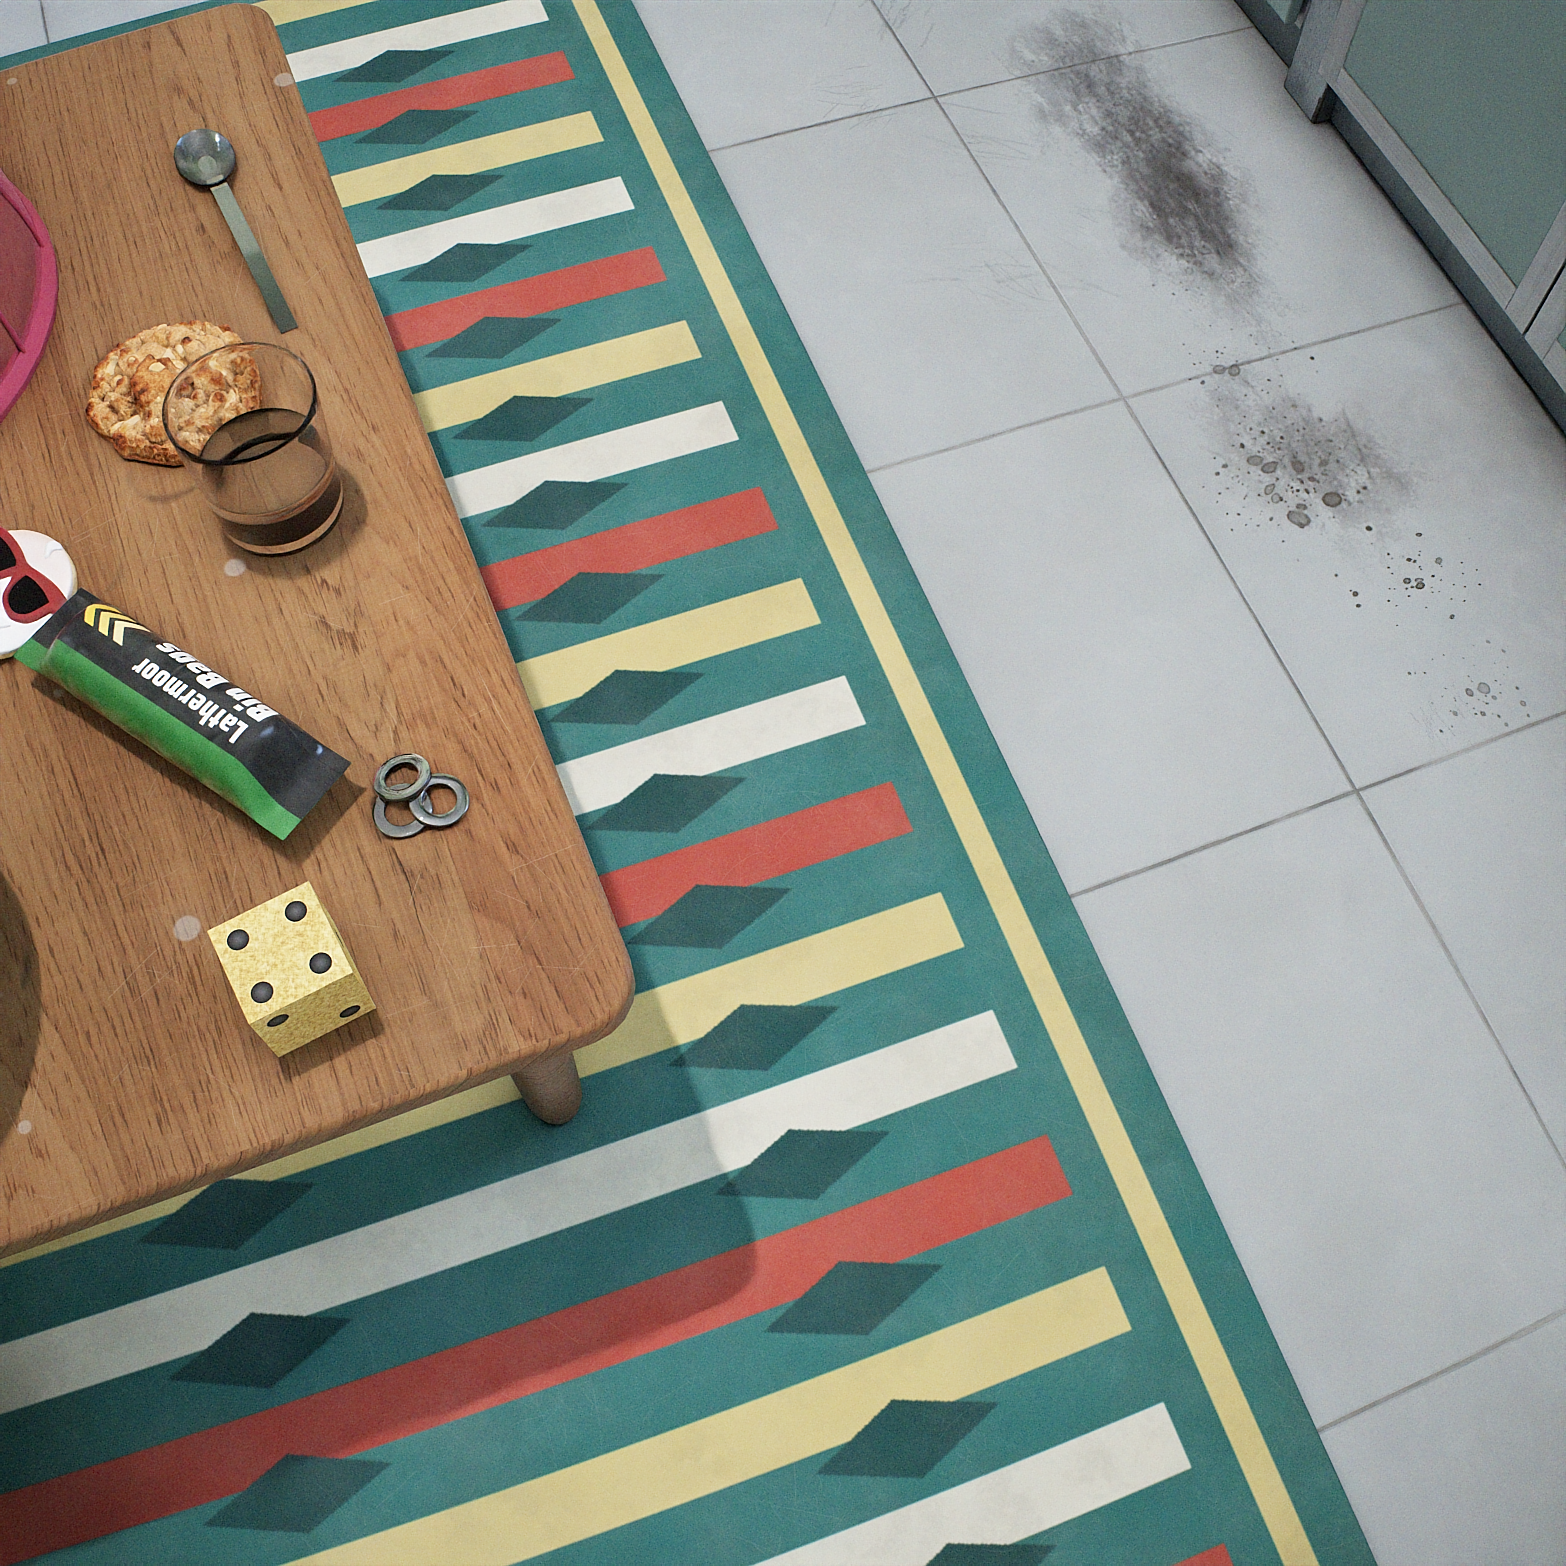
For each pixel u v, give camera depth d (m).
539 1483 0.990
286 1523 0.974
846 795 1.203
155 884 0.796
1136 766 1.223
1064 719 1.240
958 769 1.215
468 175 1.476
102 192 1.004
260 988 0.721
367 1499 0.982
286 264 0.977
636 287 1.417
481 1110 1.095
